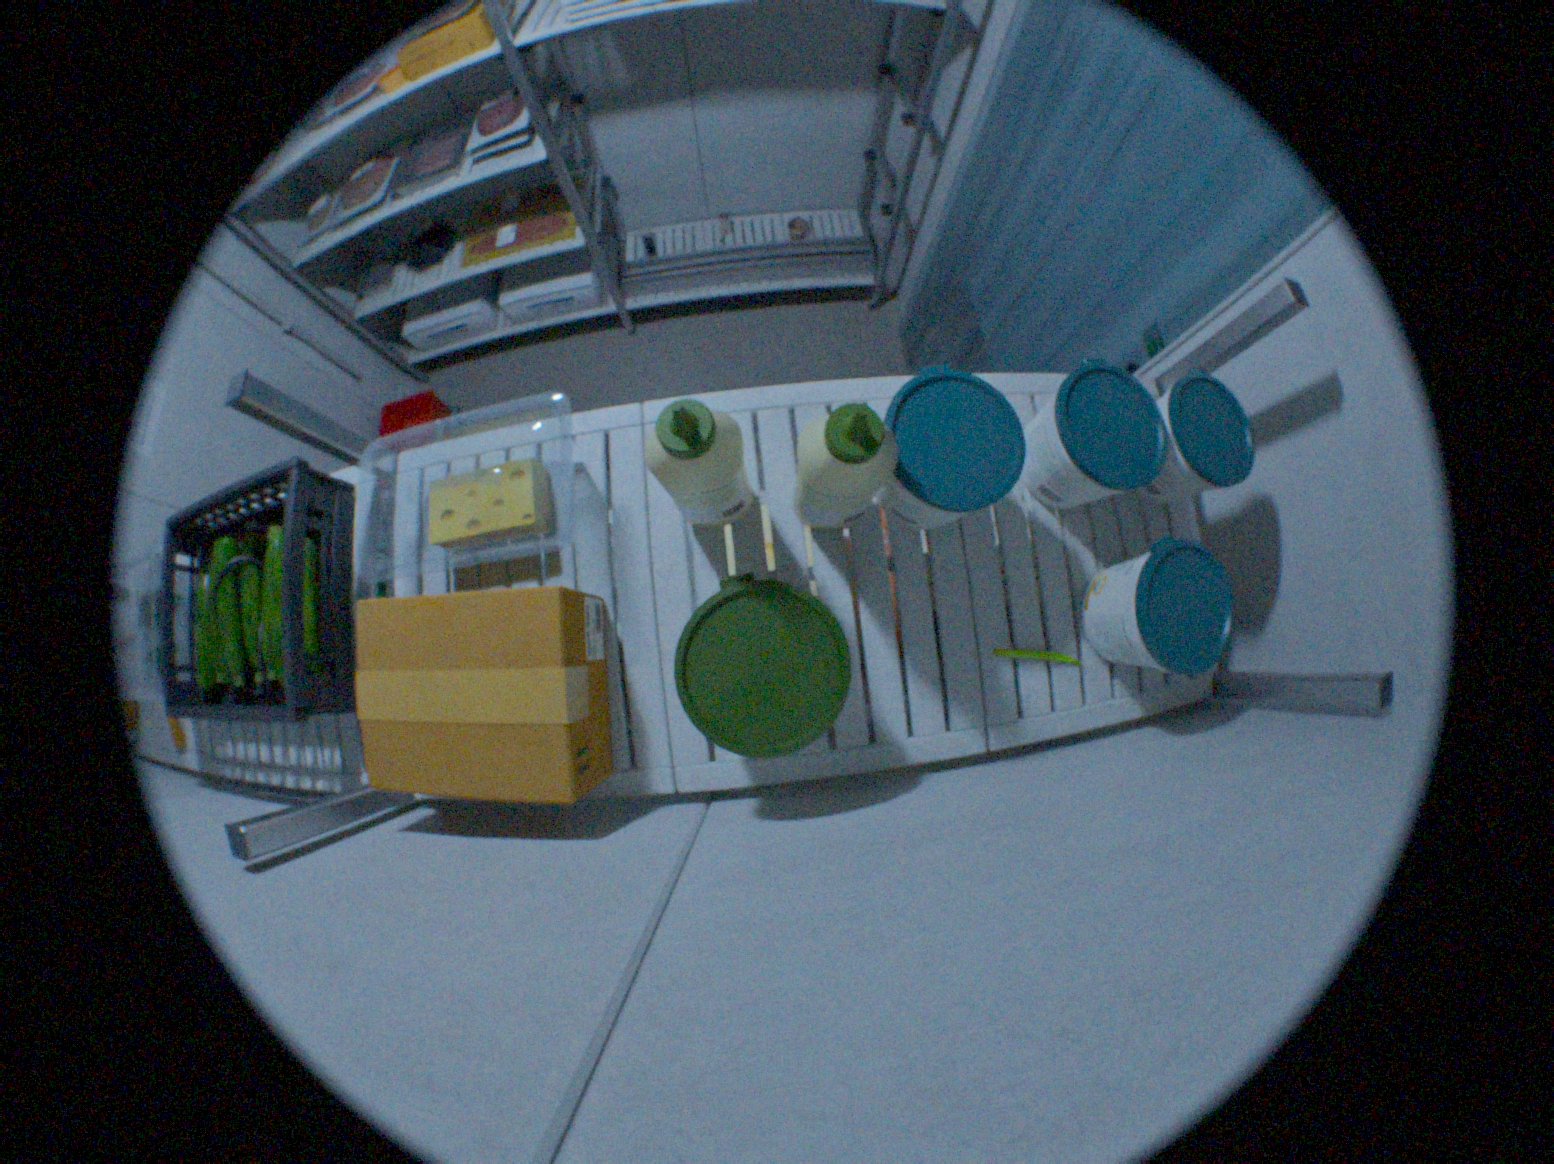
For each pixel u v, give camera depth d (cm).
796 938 25.7
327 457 154.4
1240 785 30.9
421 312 176.4
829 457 38.7
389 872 33.7
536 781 42.1
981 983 18.9
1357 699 31.8
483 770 42.1
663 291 194.0
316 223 104.4
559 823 49.8
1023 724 54.8
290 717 41.6
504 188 156.7
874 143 159.5
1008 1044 14.4
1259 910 16.0
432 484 51.9
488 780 42.0
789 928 26.9
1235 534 63.2
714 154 163.8
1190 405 46.0
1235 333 43.2
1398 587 32.9
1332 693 35.5
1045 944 20.6
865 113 147.7
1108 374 46.1
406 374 204.3
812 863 36.1
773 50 117.0
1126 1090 9.8
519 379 211.6
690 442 36.6
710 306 215.6
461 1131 9.6
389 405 182.2
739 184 182.1
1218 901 18.5
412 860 37.1
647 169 166.1
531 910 29.8
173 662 44.0
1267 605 57.6
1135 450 45.2
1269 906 15.8
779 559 56.5
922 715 54.9
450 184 110.0
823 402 58.5
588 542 56.6
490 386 211.3
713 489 42.9
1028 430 54.2
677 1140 11.4
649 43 107.2
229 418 101.4
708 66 121.3
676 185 177.7
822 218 199.9
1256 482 57.2
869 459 37.9
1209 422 45.8
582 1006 19.5
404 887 31.2
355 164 111.8
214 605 46.6
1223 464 45.3
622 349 213.2
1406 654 31.5
